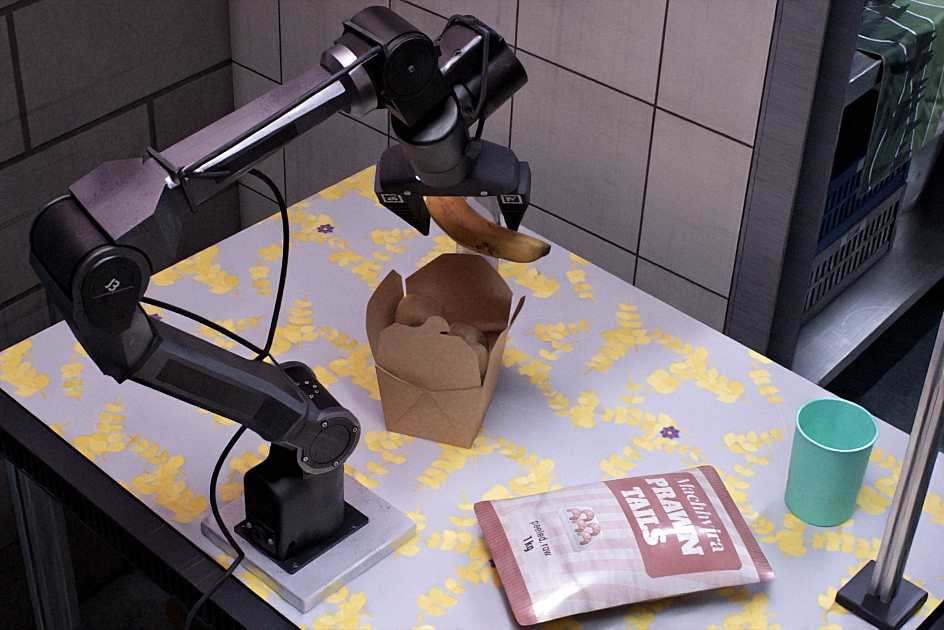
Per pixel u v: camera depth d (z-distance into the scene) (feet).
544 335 5.539
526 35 6.039
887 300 9.290
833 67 5.514
